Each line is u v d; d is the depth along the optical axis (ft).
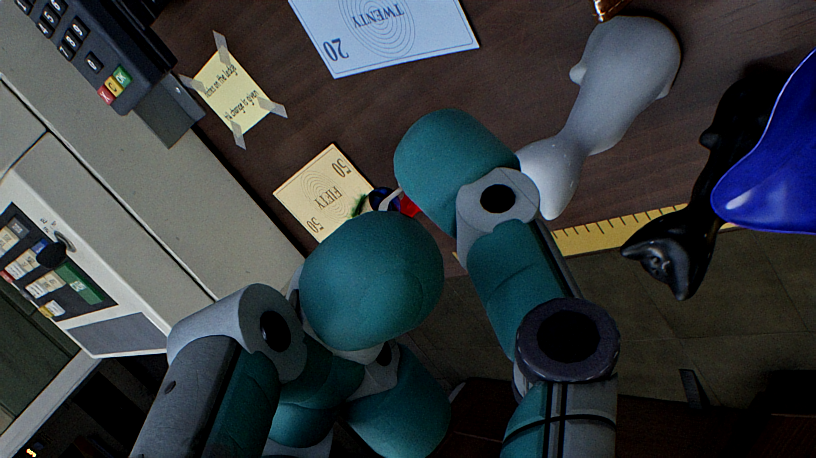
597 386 0.397
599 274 6.804
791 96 0.879
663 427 7.412
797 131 0.949
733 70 1.322
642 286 6.600
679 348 6.913
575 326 0.407
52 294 3.213
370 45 1.791
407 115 1.903
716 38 1.298
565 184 1.283
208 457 0.335
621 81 1.311
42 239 2.649
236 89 2.257
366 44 1.796
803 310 5.749
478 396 9.350
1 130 2.303
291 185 2.477
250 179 2.617
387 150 2.054
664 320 6.755
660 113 1.472
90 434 20.545
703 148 1.473
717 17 1.270
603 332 0.405
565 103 1.588
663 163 1.555
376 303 0.357
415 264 0.359
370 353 0.427
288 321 0.401
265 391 0.373
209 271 2.600
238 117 2.365
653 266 1.264
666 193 1.608
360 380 0.452
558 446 0.384
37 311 7.399
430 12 1.611
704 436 7.070
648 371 7.440
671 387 7.414
